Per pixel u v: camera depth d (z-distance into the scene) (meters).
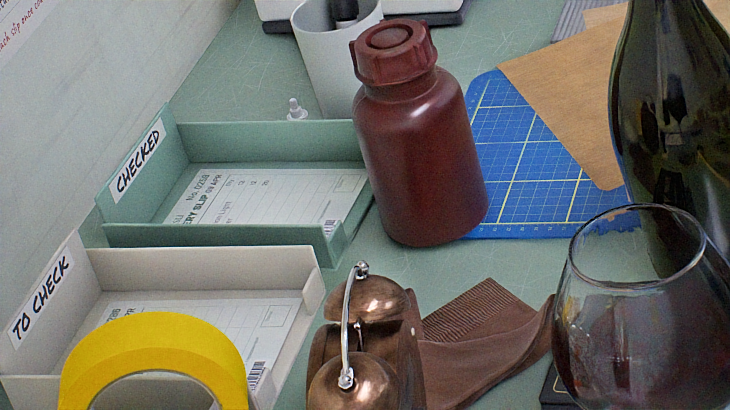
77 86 1.270
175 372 0.924
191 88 1.395
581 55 1.301
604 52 1.296
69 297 1.111
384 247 1.138
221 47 1.449
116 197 1.175
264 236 1.122
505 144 1.214
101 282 1.149
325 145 1.234
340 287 0.894
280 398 1.021
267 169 1.248
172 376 1.054
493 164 1.194
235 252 1.102
